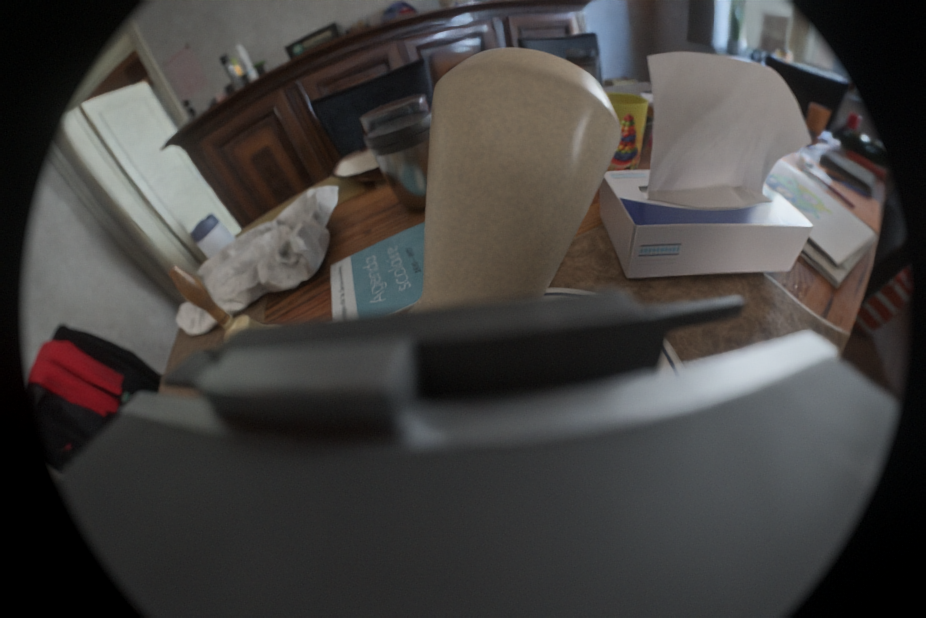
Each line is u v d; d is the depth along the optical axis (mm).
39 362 292
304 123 1125
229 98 819
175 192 1549
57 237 611
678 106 159
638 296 244
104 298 945
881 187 221
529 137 68
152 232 1326
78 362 431
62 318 615
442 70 1198
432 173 89
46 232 530
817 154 343
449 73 71
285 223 450
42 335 472
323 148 1258
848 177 258
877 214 190
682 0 1162
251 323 284
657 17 1474
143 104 1088
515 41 1182
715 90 133
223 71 957
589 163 75
